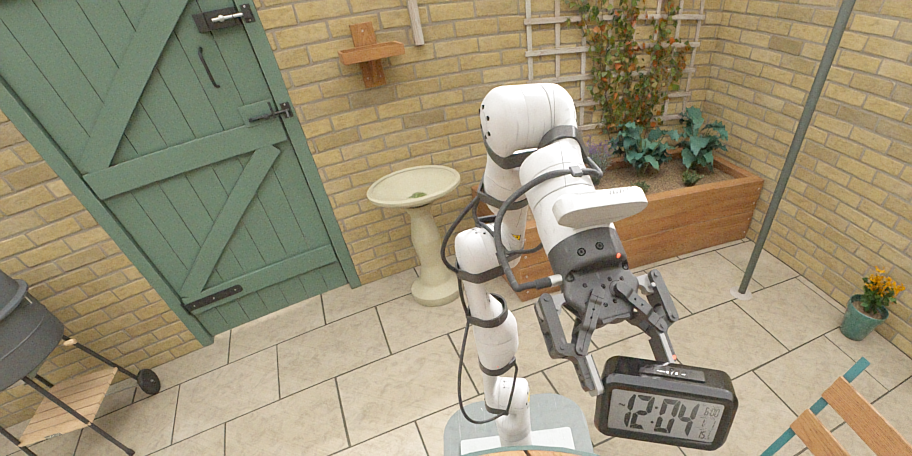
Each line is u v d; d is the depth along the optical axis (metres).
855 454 1.551
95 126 1.239
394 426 1.727
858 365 0.768
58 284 1.521
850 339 1.980
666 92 2.239
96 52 1.114
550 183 0.370
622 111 2.210
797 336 1.998
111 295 1.675
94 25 1.065
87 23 1.053
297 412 1.792
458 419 1.368
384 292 2.319
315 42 1.399
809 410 0.852
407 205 1.642
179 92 1.315
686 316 2.100
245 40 1.301
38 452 1.693
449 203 2.246
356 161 1.836
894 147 1.562
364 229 2.125
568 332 2.038
